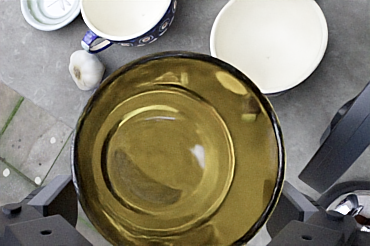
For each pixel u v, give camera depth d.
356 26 0.392
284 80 0.388
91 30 0.413
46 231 0.084
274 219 0.144
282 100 0.401
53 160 1.452
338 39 0.395
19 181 1.478
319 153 0.166
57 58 0.487
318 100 0.391
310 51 0.377
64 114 0.471
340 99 0.385
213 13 0.438
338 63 0.391
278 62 0.400
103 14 0.446
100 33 0.400
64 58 0.484
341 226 0.104
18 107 1.533
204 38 0.436
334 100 0.386
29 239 0.079
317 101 0.391
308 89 0.395
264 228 0.385
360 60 0.386
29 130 1.503
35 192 0.137
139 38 0.395
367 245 0.104
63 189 0.131
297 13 0.377
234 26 0.396
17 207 0.105
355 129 0.152
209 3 0.441
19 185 1.475
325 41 0.335
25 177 1.476
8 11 0.521
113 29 0.446
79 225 1.380
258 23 0.402
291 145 0.391
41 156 1.469
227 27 0.389
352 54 0.389
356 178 0.369
